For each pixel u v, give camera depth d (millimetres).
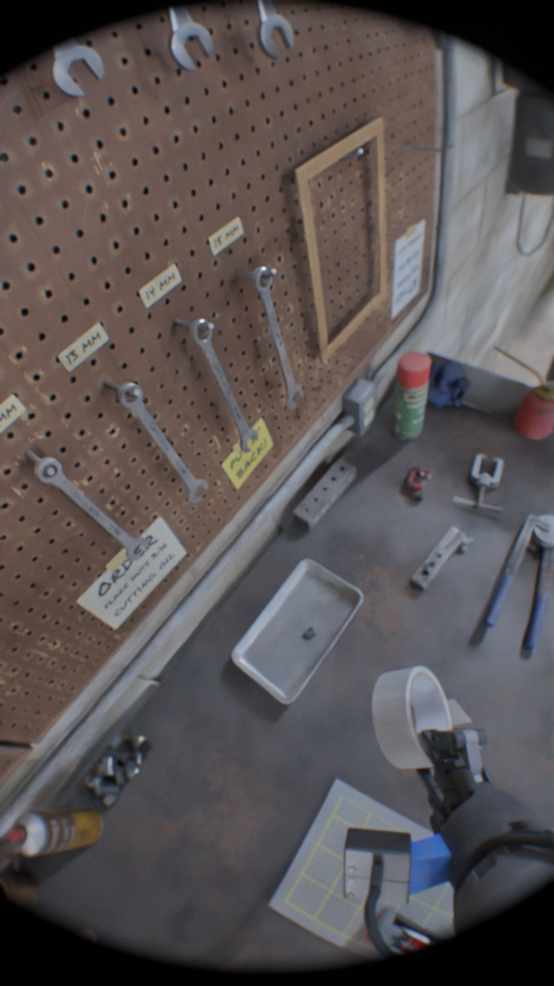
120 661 695
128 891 601
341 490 927
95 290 363
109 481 476
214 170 395
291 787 654
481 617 739
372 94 508
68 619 520
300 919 540
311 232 510
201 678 783
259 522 817
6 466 371
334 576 801
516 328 2249
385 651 744
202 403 538
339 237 603
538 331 2304
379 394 1067
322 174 513
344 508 919
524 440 918
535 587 746
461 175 883
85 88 271
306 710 717
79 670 581
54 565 466
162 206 373
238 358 553
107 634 596
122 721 790
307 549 884
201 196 399
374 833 251
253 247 484
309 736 693
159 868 617
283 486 849
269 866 595
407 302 889
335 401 887
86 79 268
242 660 771
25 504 404
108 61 270
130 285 388
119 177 330
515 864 180
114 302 383
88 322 372
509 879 172
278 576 864
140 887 603
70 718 653
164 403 488
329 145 497
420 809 600
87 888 610
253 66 364
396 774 634
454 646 723
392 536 861
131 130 316
